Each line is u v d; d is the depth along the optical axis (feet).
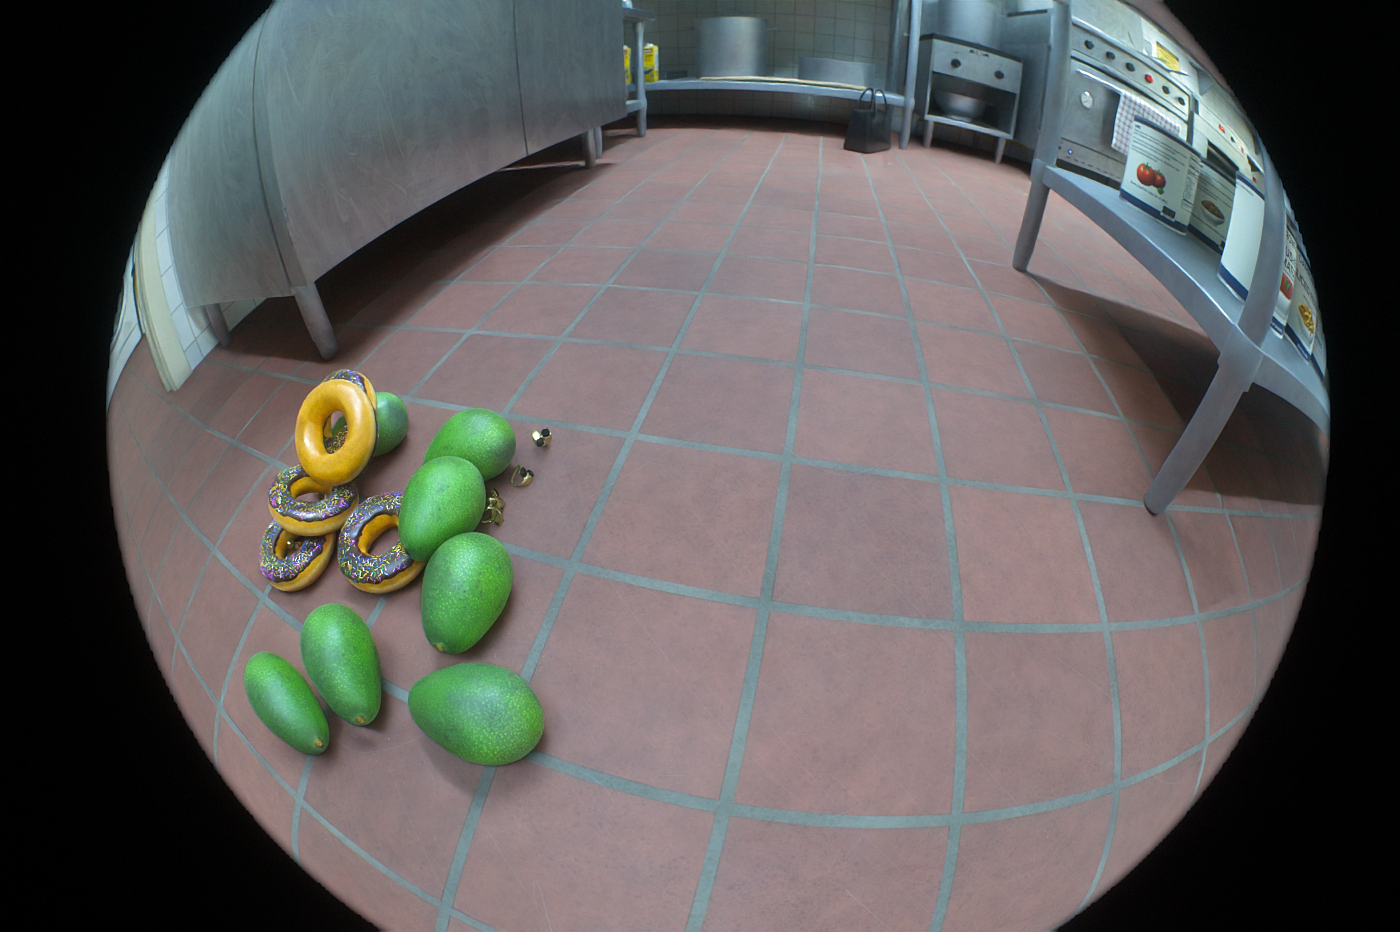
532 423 1.663
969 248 3.045
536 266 2.682
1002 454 1.549
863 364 1.933
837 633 1.103
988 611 1.114
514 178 4.568
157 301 1.477
